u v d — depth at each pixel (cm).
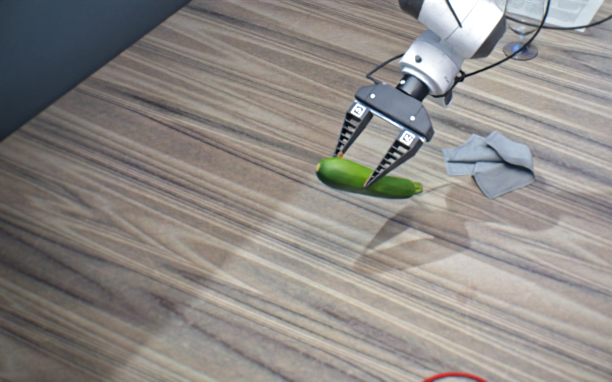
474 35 184.3
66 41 257.5
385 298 190.4
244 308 188.1
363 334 184.0
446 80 192.2
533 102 235.6
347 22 259.1
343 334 183.9
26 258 196.6
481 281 194.0
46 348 180.5
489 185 213.9
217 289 191.5
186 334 183.4
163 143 222.7
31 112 254.3
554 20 261.1
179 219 205.2
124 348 180.8
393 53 249.3
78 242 200.0
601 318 187.6
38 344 181.2
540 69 245.2
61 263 195.8
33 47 248.8
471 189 213.2
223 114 230.5
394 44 252.1
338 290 191.7
